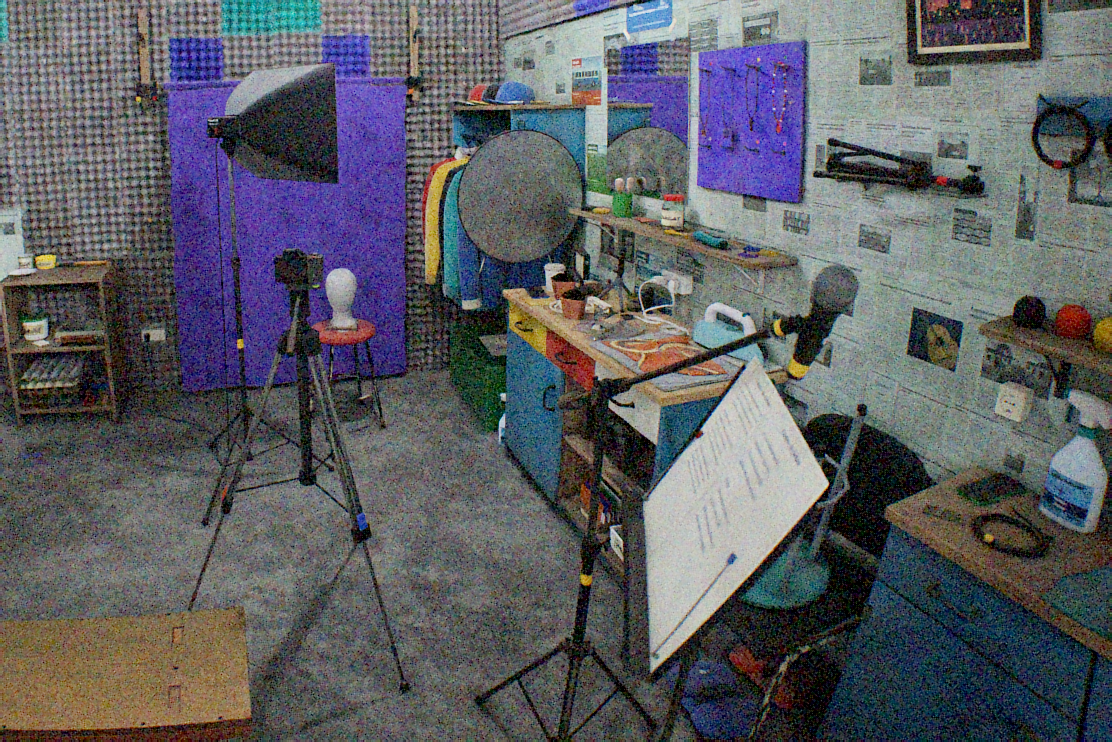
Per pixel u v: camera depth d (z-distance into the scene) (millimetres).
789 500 587
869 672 1015
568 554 2134
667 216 2151
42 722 1013
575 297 2342
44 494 2566
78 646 1229
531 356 2540
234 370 3622
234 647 1252
